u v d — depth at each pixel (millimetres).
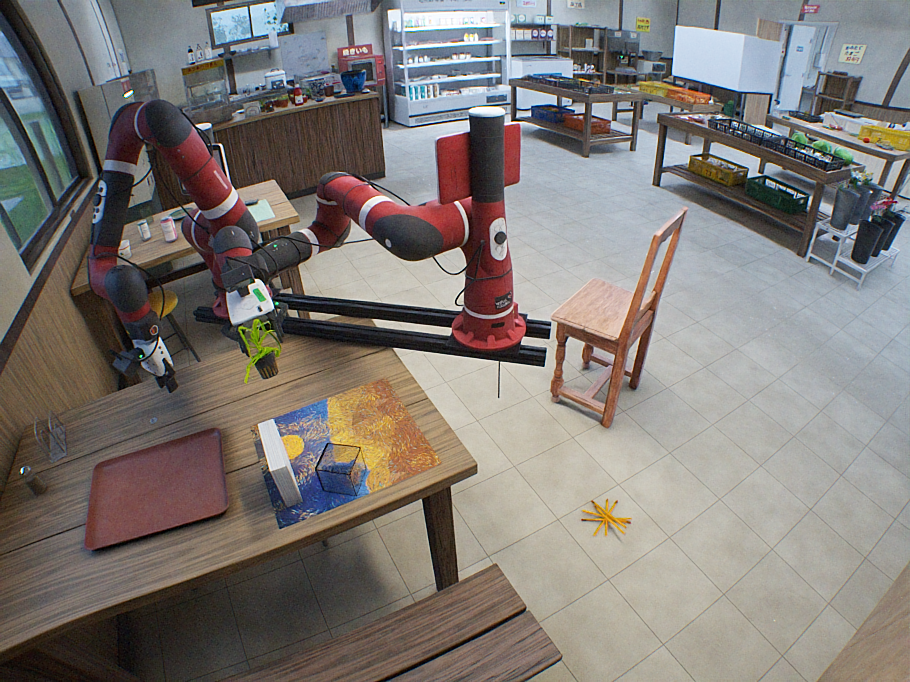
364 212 1208
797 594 1390
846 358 2402
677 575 1529
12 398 1182
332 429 1179
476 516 1787
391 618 1080
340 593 1539
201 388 1312
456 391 2341
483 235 1194
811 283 3091
